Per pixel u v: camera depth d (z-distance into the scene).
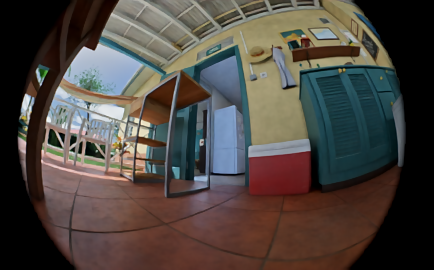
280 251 0.150
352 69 0.373
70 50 0.137
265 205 0.517
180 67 2.566
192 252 0.184
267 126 1.183
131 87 4.217
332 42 0.730
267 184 0.737
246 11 1.594
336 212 0.200
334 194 0.368
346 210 0.168
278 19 1.310
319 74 0.577
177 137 1.826
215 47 2.008
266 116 1.212
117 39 1.686
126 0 0.861
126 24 1.496
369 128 0.288
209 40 2.230
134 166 0.988
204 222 0.366
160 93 1.213
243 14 1.566
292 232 0.216
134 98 1.978
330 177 0.453
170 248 0.187
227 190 0.991
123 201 0.426
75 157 0.792
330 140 0.491
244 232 0.280
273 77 1.243
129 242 0.160
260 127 1.226
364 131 0.318
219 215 0.437
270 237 0.225
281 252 0.145
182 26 1.871
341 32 0.555
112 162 1.661
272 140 1.122
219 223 0.359
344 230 0.090
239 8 1.428
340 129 0.462
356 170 0.331
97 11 0.119
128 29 1.629
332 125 0.497
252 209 0.484
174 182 1.335
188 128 1.812
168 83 1.057
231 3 1.422
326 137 0.525
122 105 5.636
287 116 1.077
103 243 0.105
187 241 0.231
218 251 0.192
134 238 0.185
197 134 8.172
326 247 0.083
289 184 0.649
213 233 0.285
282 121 1.099
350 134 0.400
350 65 0.377
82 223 0.119
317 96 0.581
